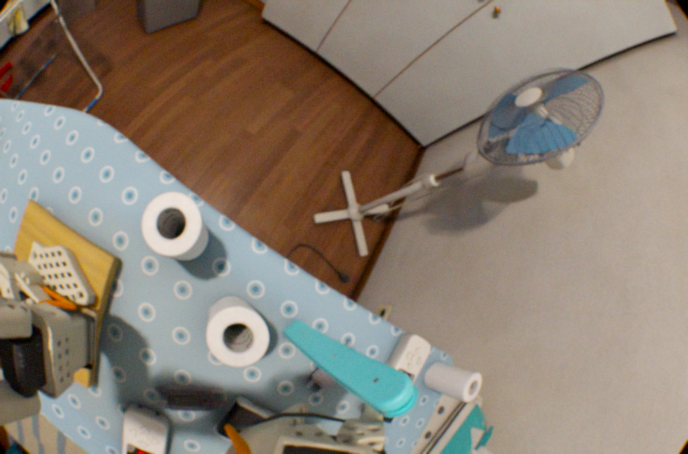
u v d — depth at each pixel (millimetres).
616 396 171
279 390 218
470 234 844
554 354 363
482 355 526
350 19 1034
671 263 168
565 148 310
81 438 83
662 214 219
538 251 557
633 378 157
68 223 139
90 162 156
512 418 344
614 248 341
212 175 1019
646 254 246
